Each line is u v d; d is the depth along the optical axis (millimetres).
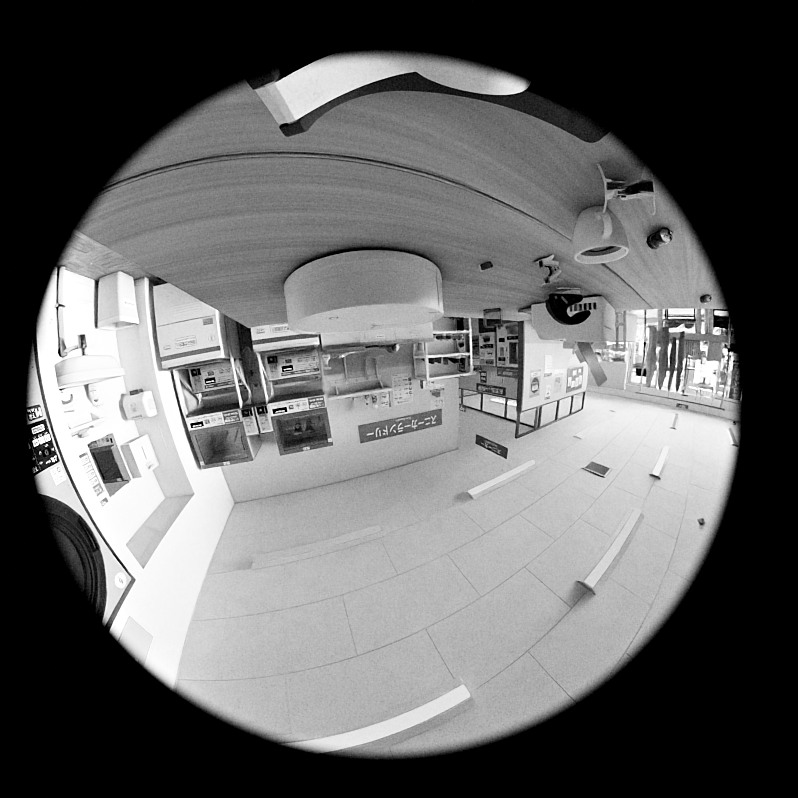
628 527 1181
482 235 247
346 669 758
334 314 337
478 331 4369
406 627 1001
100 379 839
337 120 79
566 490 1967
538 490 2087
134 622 471
